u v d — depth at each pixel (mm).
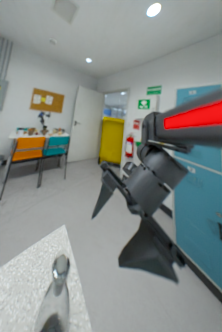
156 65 1912
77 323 210
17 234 1026
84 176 1976
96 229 1139
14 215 1175
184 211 1046
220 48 1334
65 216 1217
